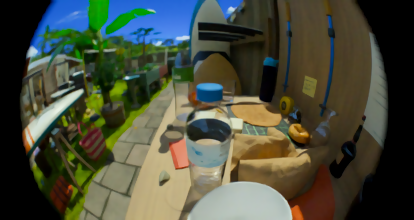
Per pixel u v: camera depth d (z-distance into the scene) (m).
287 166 0.131
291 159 0.138
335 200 0.064
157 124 1.939
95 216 0.363
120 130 1.676
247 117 0.413
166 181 0.193
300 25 0.332
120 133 1.602
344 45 0.137
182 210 0.140
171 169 0.222
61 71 3.642
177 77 0.341
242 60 1.290
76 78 2.615
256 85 0.988
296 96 0.460
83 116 1.878
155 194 0.162
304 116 0.403
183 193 0.172
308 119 0.376
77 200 0.366
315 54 0.298
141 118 2.095
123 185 0.828
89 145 0.914
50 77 1.169
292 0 0.304
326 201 0.077
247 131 0.342
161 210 0.134
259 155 0.222
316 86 0.324
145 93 2.844
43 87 0.861
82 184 0.589
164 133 0.336
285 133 0.318
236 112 0.447
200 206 0.105
